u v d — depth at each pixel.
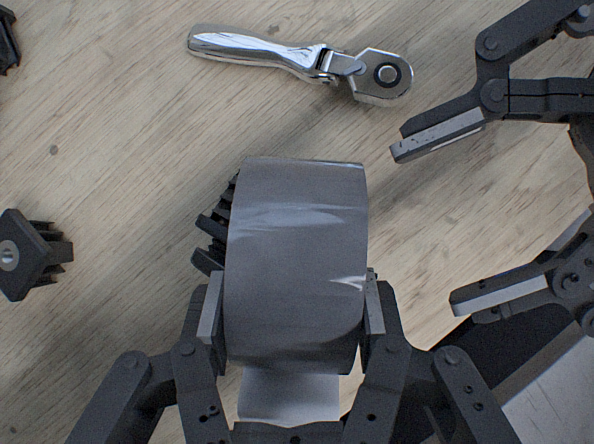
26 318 0.330
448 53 0.307
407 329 0.306
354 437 0.110
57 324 0.327
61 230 0.328
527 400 0.462
